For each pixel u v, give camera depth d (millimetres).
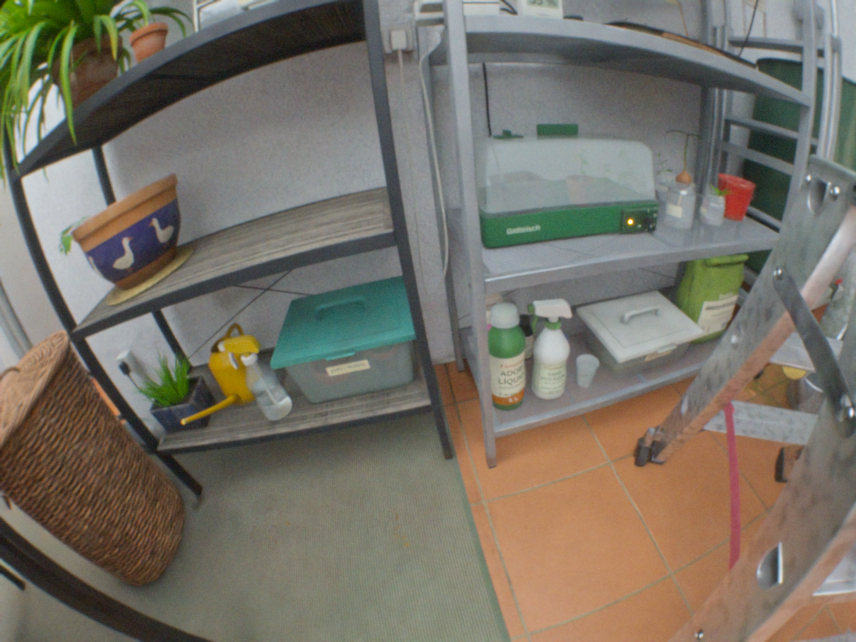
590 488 780
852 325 153
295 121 653
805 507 162
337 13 388
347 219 593
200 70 404
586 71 739
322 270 890
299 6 283
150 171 573
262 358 900
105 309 447
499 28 331
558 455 867
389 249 911
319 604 561
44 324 814
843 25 454
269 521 716
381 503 777
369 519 741
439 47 486
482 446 908
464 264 994
